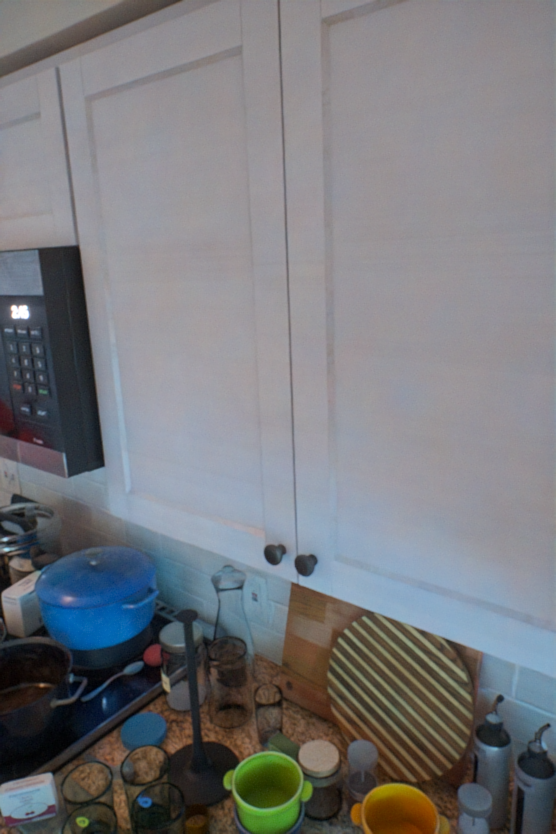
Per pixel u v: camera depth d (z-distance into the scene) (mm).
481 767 985
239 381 887
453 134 622
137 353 1019
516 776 935
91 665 1407
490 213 616
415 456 732
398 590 783
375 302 720
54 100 1000
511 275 617
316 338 776
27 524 1652
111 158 954
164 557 1632
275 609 1401
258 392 862
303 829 1016
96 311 1054
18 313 1071
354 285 733
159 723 1240
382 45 648
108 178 969
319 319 767
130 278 988
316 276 756
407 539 765
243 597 1462
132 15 878
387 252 696
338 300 751
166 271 932
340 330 759
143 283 971
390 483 762
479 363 658
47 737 1177
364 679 1155
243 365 875
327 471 813
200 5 799
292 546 883
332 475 813
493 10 575
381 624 1153
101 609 1349
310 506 845
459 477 702
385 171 677
